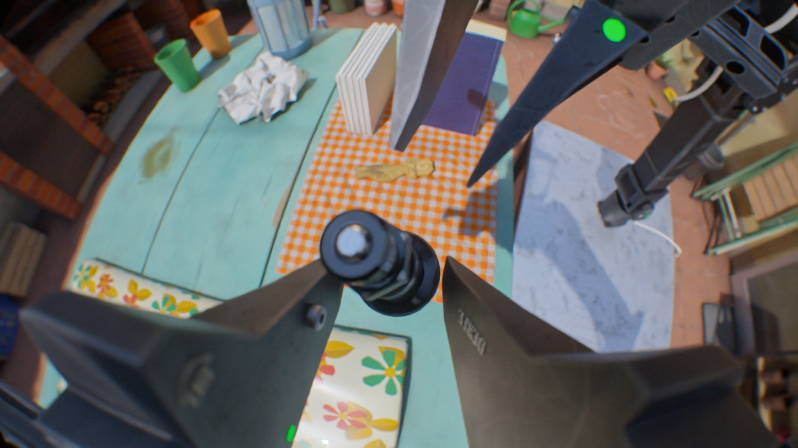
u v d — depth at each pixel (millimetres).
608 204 445
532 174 506
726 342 932
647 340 383
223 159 427
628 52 71
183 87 491
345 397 279
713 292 1050
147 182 413
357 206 392
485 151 66
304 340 63
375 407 276
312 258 363
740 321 934
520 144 1368
